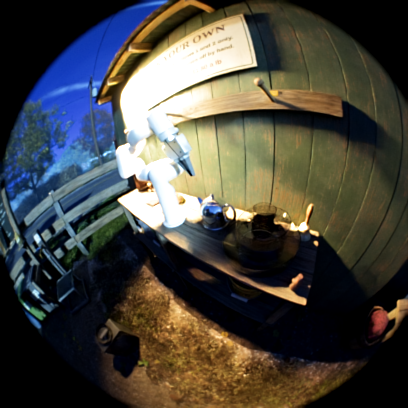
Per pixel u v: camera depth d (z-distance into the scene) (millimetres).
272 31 160
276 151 487
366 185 292
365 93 122
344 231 426
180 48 372
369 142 218
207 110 537
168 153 505
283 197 565
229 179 699
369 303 464
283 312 378
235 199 740
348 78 137
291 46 183
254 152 546
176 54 408
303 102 306
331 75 180
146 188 1193
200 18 185
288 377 281
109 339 424
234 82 412
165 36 330
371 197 288
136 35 223
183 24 235
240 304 655
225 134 580
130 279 1245
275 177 545
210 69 406
